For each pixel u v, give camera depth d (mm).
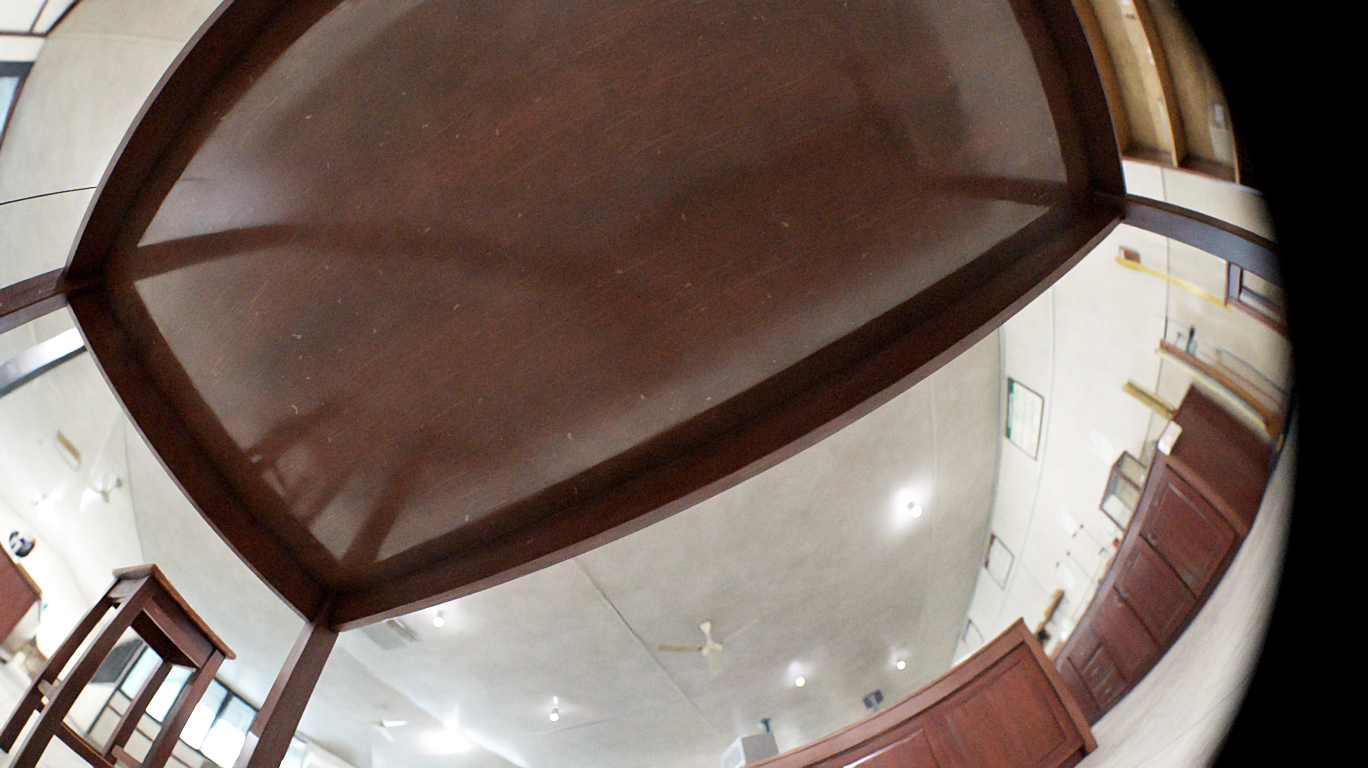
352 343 572
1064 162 290
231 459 686
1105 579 983
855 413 474
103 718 2772
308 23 363
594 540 584
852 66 346
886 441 2997
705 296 515
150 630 737
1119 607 786
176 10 1430
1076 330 1442
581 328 546
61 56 1119
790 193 443
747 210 460
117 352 555
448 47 391
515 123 436
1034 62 219
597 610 4011
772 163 429
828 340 523
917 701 1220
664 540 3553
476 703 5133
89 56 1278
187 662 726
